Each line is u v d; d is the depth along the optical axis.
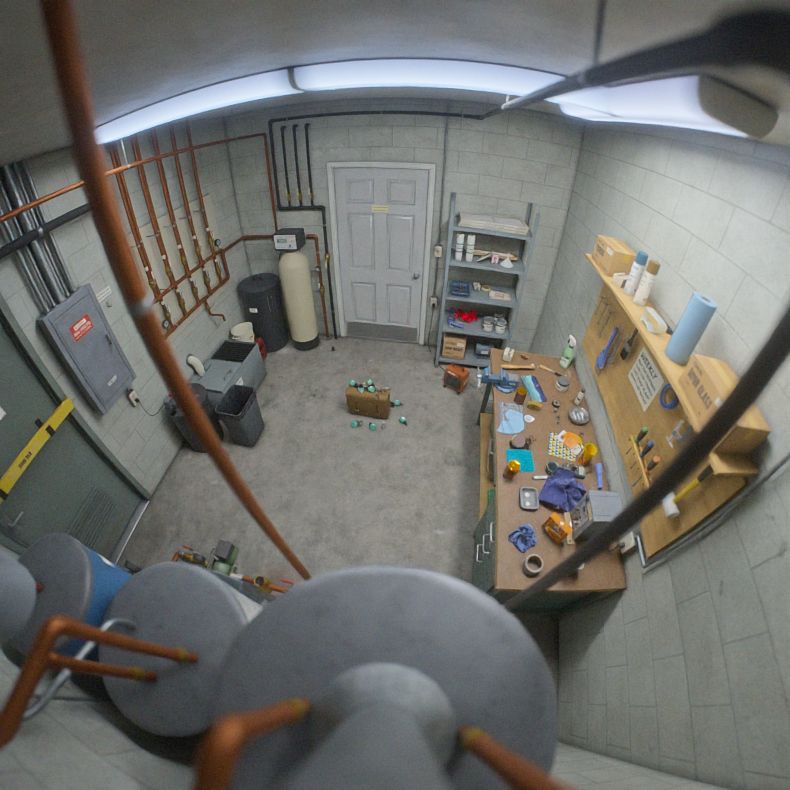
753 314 0.760
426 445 3.002
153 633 0.615
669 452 1.178
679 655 0.763
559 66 0.663
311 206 3.032
